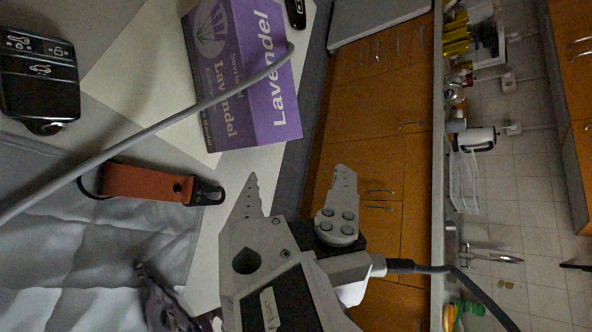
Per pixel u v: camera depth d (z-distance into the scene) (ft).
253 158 1.008
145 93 0.708
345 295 0.365
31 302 0.513
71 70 0.554
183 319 0.598
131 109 0.678
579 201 3.976
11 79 0.483
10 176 0.502
